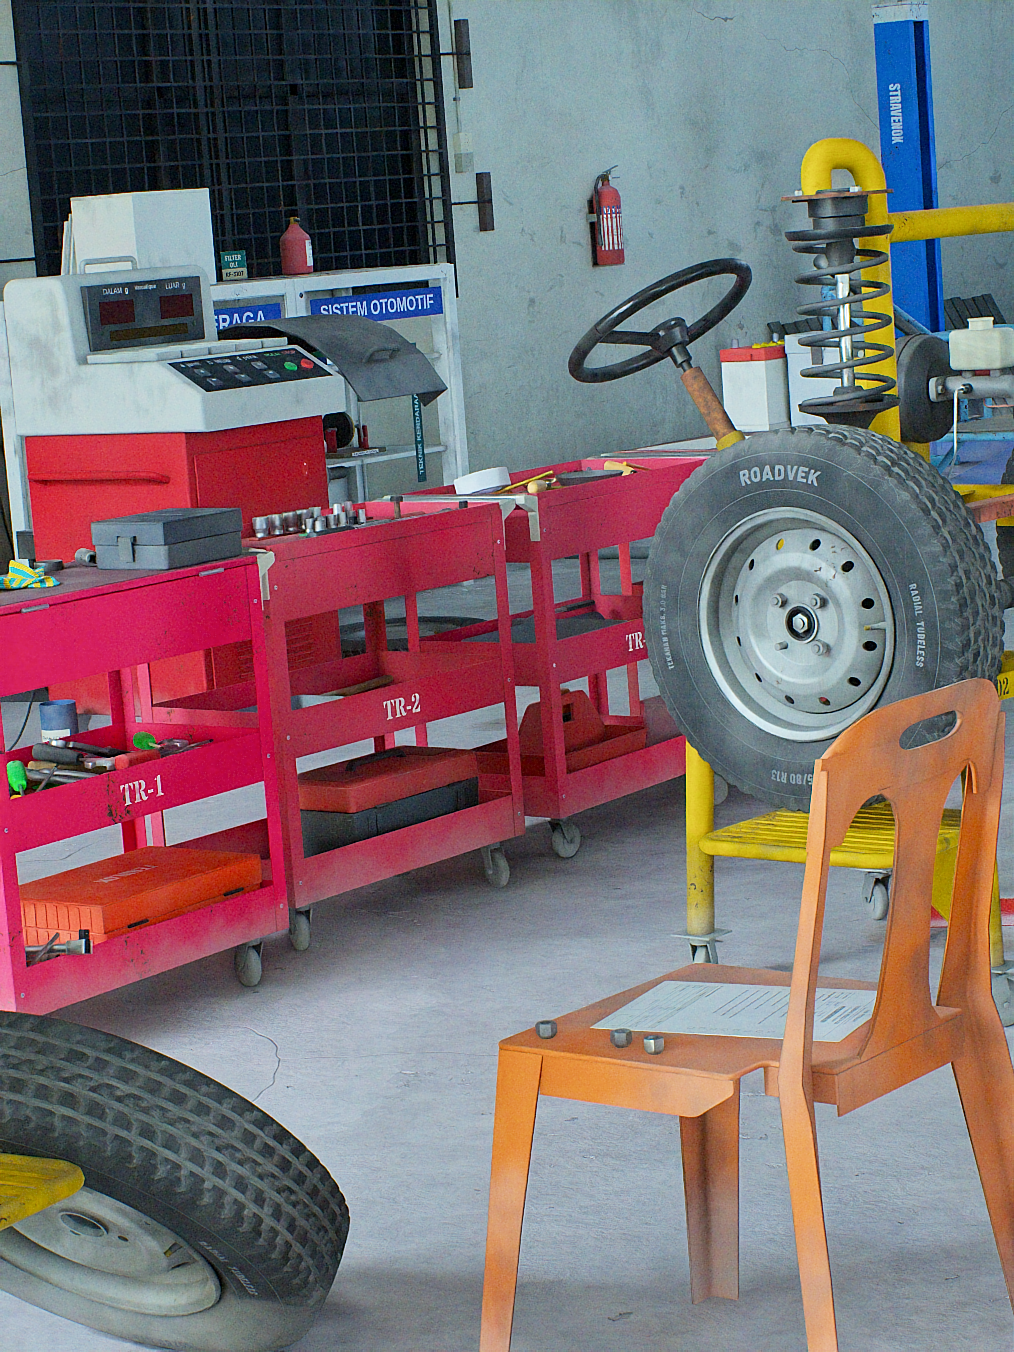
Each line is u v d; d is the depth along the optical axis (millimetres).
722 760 4866
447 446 11490
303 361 8250
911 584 4589
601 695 7235
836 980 3645
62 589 5242
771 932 5792
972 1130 3529
